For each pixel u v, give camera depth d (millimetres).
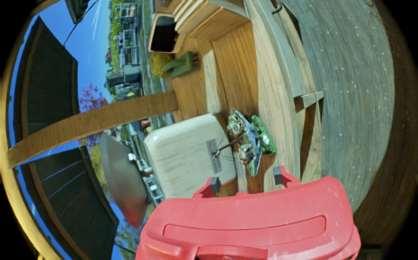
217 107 388
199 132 318
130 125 6015
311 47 682
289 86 231
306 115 557
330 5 370
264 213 89
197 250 78
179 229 103
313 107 516
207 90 403
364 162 508
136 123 6075
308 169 599
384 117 324
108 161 199
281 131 245
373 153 434
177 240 89
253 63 251
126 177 222
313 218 65
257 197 108
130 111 486
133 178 239
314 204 73
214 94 382
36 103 329
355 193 563
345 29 386
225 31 260
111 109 438
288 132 233
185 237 93
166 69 408
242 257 57
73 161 795
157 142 269
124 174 220
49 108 509
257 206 99
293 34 465
